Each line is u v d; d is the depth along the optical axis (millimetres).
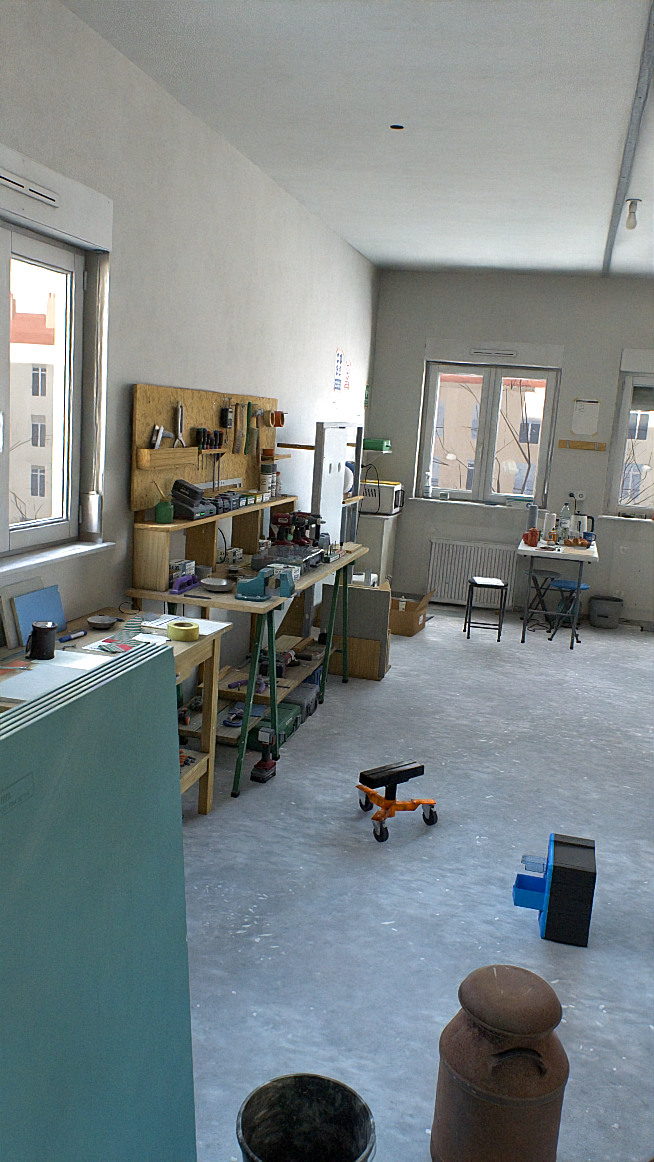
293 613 5955
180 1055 1755
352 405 7642
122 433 3785
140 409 3815
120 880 1498
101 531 3715
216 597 3847
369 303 7823
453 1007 2630
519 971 2085
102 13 3094
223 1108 2191
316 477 5774
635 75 3299
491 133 4074
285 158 4720
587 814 4020
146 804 1584
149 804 1596
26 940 1238
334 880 3296
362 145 4396
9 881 1196
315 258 6148
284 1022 2514
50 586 3319
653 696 5913
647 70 3243
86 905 1392
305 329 6109
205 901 3096
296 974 2731
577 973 2838
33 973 1256
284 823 3721
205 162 4275
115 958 1488
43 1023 1284
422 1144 2125
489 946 2950
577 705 5602
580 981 2798
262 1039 2440
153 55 3439
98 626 3390
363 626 5783
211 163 4342
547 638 7330
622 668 6561
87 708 1382
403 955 2867
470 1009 1980
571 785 4335
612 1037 2549
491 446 8198
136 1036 1569
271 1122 1950
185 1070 1780
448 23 2979
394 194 5318
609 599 8030
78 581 3572
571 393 7877
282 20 3047
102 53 3312
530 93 3551
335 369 6972
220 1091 2244
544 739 4947
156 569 3875
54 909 1304
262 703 4396
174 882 1707
